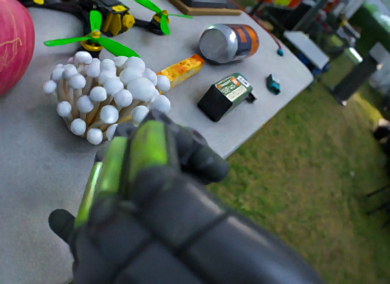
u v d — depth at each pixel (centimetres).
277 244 7.0
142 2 39.9
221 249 6.5
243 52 44.3
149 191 7.1
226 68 46.4
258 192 145.0
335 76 396.5
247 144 165.1
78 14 34.9
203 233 6.6
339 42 727.5
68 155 22.7
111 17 33.8
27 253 16.1
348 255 152.4
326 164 204.1
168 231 6.7
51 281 15.8
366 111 387.1
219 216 6.9
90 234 7.5
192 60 37.2
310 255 134.7
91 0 35.2
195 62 37.2
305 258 132.4
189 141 11.5
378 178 252.8
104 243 7.2
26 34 18.4
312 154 200.7
